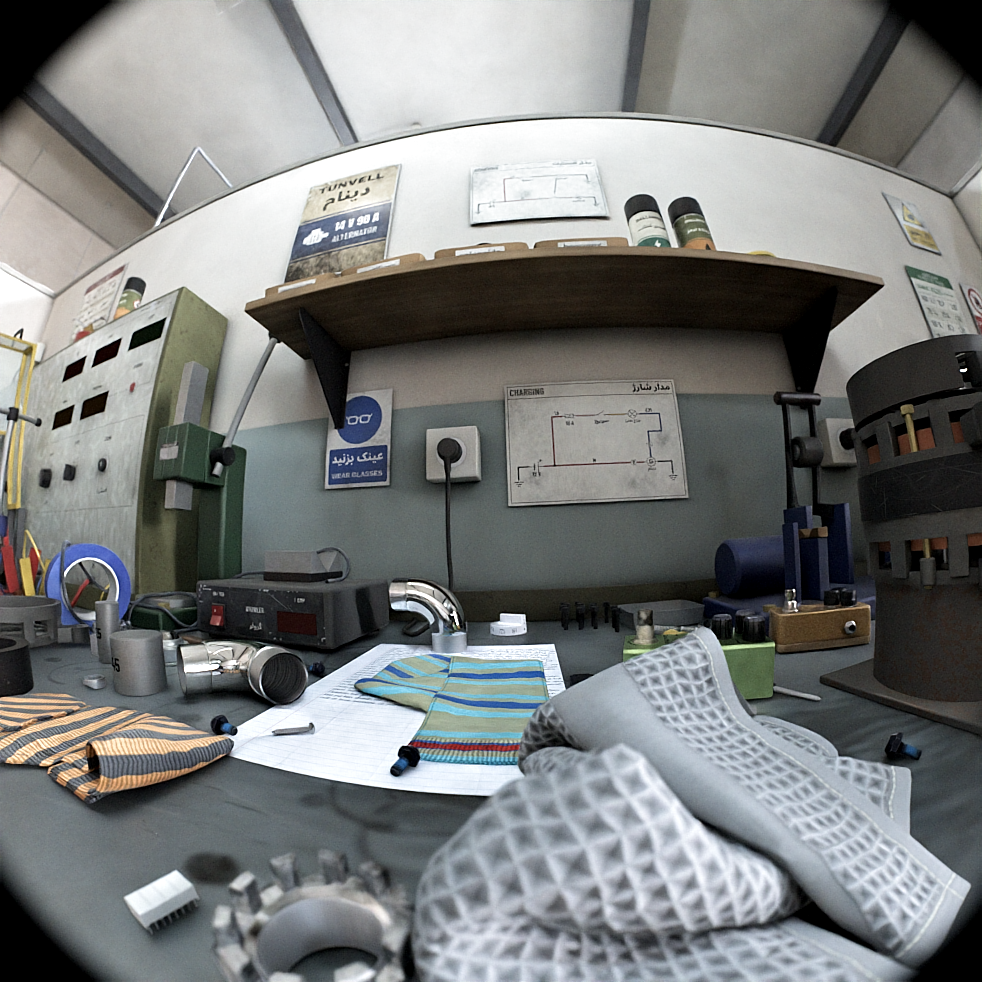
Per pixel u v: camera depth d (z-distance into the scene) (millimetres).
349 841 110
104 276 911
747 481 606
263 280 780
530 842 57
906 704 139
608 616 550
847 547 440
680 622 472
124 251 921
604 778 65
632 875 51
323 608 394
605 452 633
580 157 737
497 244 511
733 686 151
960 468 128
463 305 591
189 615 450
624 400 641
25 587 340
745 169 694
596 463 632
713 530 602
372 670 340
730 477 610
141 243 908
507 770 169
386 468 668
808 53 1213
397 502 664
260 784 138
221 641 250
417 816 131
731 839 74
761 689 213
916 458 152
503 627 499
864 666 207
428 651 418
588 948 51
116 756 96
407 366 699
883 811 69
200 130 1781
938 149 1292
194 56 1180
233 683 238
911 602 155
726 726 125
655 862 52
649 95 1924
